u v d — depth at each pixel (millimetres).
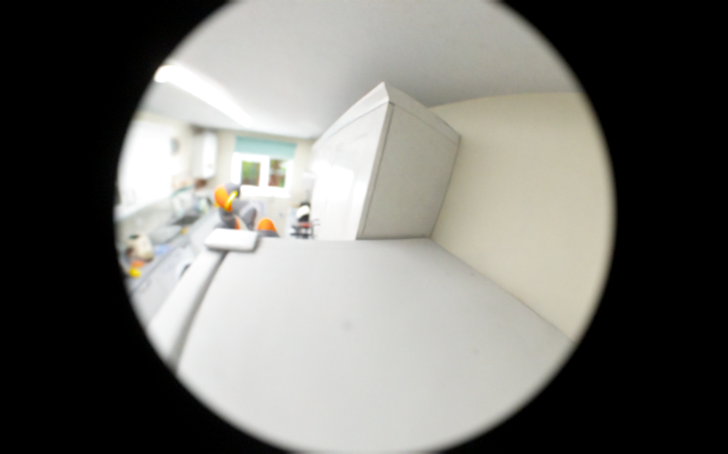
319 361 93
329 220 644
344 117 532
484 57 168
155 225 723
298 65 359
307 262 234
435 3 93
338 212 526
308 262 235
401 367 98
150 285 377
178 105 469
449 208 459
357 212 372
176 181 985
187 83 251
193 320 74
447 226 461
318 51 288
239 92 527
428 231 500
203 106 620
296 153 2477
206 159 1461
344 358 102
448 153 409
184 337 53
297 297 160
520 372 62
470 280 271
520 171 248
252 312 115
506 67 159
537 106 173
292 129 1635
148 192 510
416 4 106
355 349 114
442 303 198
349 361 99
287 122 1279
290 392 58
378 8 132
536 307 169
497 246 299
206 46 143
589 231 96
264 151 2181
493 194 321
